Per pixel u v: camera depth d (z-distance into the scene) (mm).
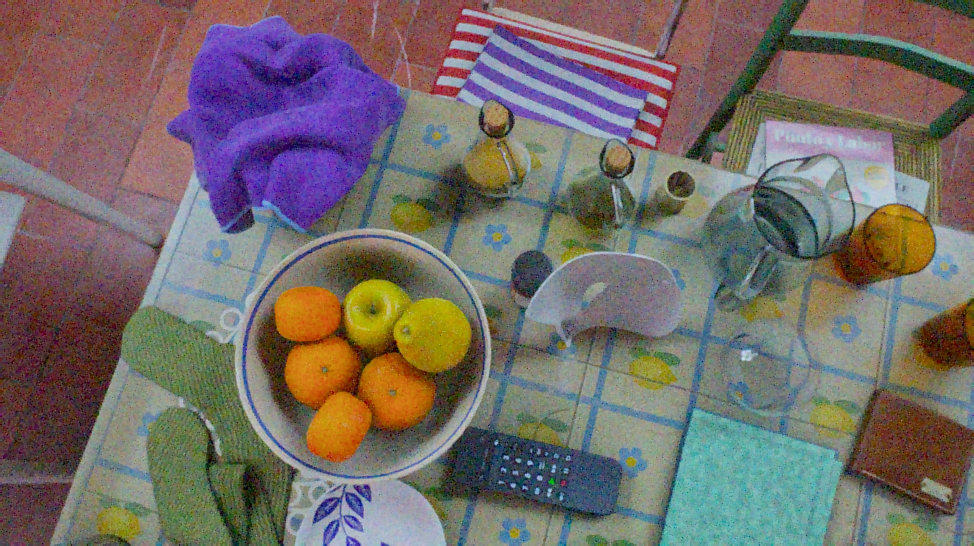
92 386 1519
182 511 736
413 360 659
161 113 1674
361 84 699
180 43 1719
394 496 732
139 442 765
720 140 1659
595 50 1177
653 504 750
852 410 773
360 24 1731
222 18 1736
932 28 1732
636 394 778
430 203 831
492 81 1140
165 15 1738
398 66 1703
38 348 1538
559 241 820
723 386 780
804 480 741
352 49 744
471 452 742
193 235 821
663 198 806
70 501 777
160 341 786
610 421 771
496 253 816
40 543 1440
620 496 752
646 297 761
